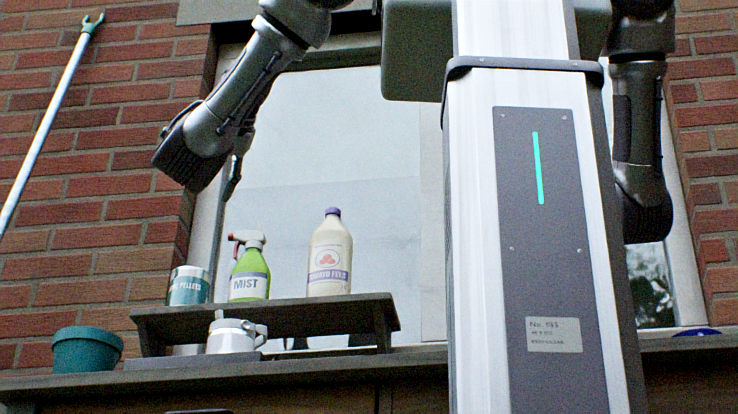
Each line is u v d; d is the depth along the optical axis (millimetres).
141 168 2340
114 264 2188
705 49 2363
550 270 818
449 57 1235
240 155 1696
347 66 2719
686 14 2436
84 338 1485
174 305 1930
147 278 2157
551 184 870
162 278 2153
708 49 2362
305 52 1352
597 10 1182
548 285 809
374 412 1355
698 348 1316
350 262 1981
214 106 1339
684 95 2289
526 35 999
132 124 2425
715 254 2038
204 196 2372
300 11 1311
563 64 956
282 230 3857
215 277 2295
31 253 2230
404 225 3841
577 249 832
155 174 2325
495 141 893
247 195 3644
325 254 1972
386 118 2595
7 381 1401
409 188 3623
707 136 2214
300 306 1893
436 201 2289
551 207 855
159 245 2205
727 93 2279
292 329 1977
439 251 2209
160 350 1993
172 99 2459
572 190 868
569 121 914
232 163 2504
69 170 2361
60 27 2656
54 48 2611
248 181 2523
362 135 2570
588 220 854
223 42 2663
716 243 2053
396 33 1196
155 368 1387
